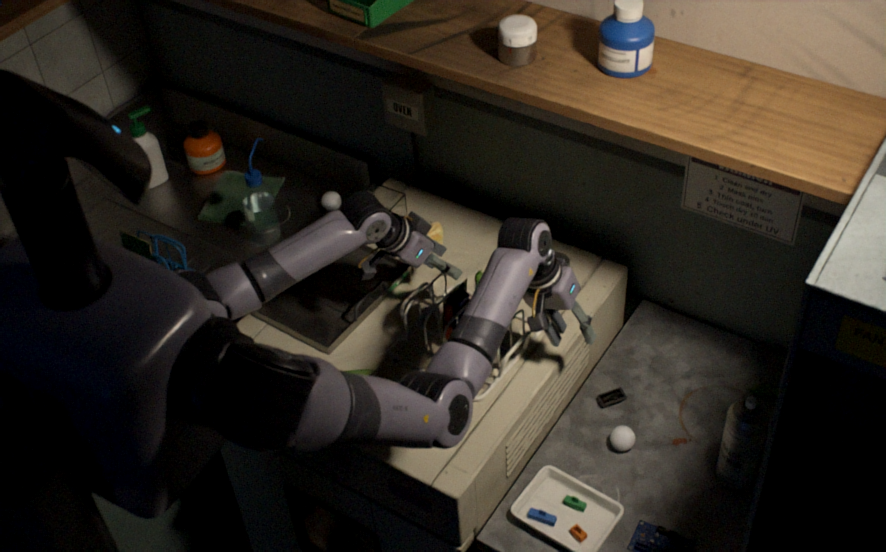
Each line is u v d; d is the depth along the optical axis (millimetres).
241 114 2441
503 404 1769
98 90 2422
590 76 1638
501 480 1784
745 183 1795
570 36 1725
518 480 1790
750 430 1653
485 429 1733
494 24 1764
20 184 1020
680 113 1556
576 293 1658
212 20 2325
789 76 1612
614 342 2008
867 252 1221
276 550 2192
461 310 1810
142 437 1129
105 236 2314
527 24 1639
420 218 1754
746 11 1601
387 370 1836
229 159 2486
